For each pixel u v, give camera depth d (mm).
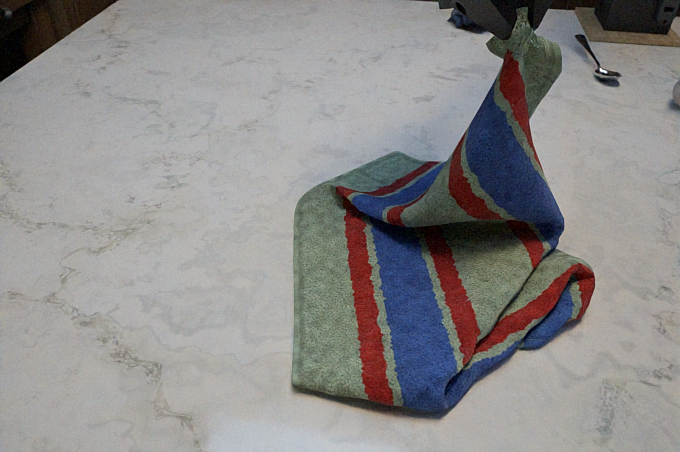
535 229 481
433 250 473
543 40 375
